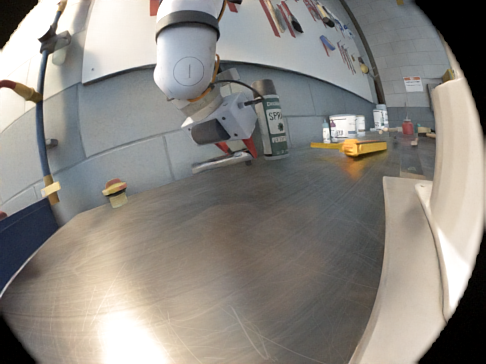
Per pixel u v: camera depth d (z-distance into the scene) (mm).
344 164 208
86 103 234
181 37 119
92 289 61
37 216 161
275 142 349
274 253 81
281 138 347
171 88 159
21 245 89
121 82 264
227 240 104
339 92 660
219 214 146
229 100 231
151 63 271
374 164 172
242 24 340
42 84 126
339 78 626
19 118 123
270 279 64
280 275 64
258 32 370
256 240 97
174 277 76
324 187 148
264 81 311
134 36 228
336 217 94
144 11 210
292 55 446
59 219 235
